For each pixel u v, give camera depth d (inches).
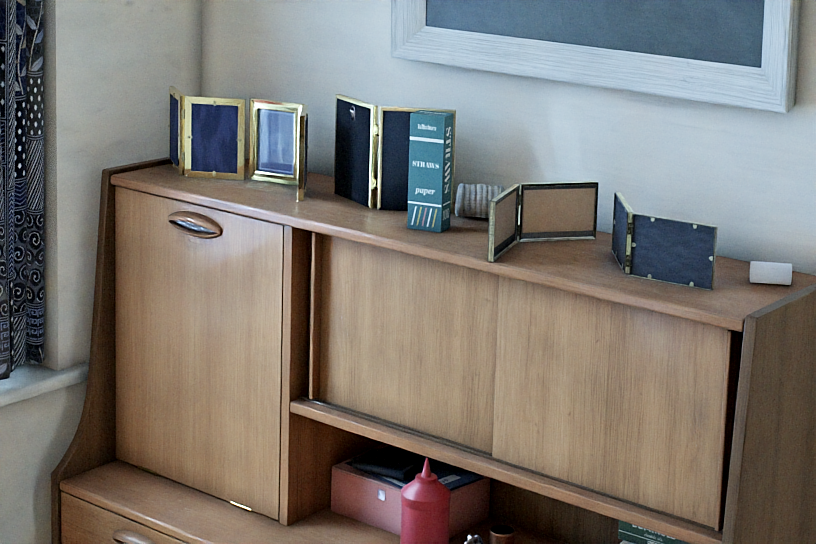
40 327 122.86
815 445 97.26
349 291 109.73
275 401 113.22
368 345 109.21
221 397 116.59
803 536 97.54
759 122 101.22
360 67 120.98
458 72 115.36
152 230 119.16
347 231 106.66
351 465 116.35
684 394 93.78
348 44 121.46
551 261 100.15
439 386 105.76
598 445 97.91
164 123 129.12
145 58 126.65
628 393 96.16
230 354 115.50
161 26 127.57
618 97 107.37
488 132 114.31
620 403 96.59
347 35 121.42
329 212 111.03
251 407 114.78
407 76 118.29
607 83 105.77
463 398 104.63
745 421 89.23
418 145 106.01
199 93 131.78
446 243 103.71
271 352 112.92
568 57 108.15
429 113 106.01
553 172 111.27
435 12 115.19
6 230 119.15
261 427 114.38
